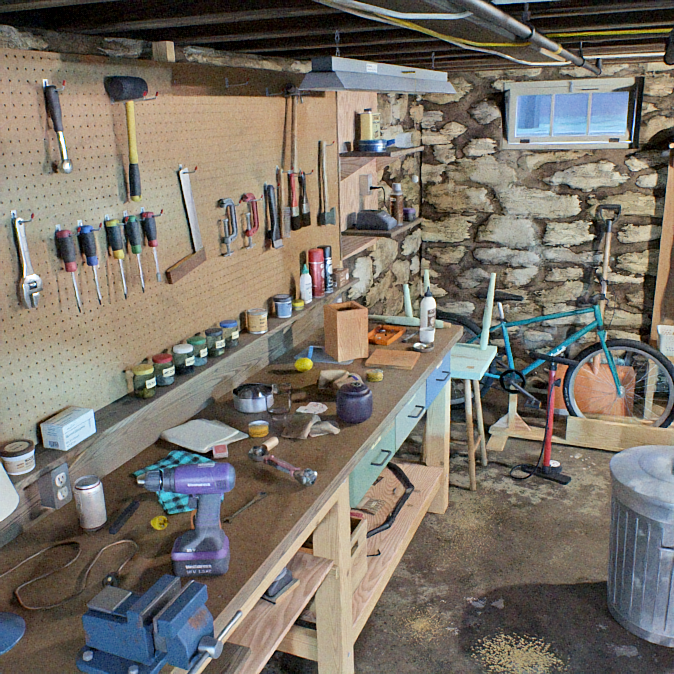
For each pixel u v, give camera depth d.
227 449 2.132
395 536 2.832
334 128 3.219
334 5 1.255
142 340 2.084
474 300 4.872
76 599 1.486
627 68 4.129
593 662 2.498
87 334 1.870
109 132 1.878
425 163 4.730
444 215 4.786
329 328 2.872
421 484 3.218
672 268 4.270
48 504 1.769
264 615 1.936
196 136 2.241
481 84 4.457
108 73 1.860
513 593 2.864
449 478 3.768
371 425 2.264
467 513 3.438
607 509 3.436
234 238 2.447
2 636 1.358
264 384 2.473
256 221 2.589
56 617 1.434
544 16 1.807
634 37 2.465
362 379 2.654
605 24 2.110
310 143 3.004
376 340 3.044
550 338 4.740
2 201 1.584
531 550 3.137
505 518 3.387
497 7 1.145
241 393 2.474
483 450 3.845
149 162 2.041
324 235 3.229
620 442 3.950
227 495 1.874
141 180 2.015
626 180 4.288
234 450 2.124
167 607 1.245
